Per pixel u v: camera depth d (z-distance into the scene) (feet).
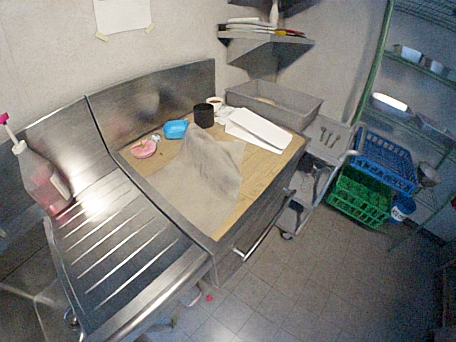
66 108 1.416
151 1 1.601
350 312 2.778
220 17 2.509
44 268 1.406
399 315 2.377
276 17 2.830
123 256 1.186
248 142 2.269
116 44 1.621
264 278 3.611
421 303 2.377
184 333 2.700
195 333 2.716
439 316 1.923
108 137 1.981
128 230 1.359
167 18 1.898
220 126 2.560
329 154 2.515
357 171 4.534
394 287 2.940
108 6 1.282
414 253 3.480
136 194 1.651
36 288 1.321
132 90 1.954
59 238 1.207
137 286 1.031
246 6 2.763
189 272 1.092
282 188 2.647
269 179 1.795
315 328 2.666
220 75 3.263
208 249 1.267
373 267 3.478
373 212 3.639
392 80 2.993
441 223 3.214
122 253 1.203
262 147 2.196
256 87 3.973
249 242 2.621
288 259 3.926
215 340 2.624
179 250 1.264
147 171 1.862
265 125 2.324
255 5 2.910
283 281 3.533
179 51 2.336
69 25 1.104
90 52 1.442
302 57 4.263
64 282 0.929
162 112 2.483
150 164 1.946
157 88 2.222
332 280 3.421
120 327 0.775
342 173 4.622
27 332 0.820
